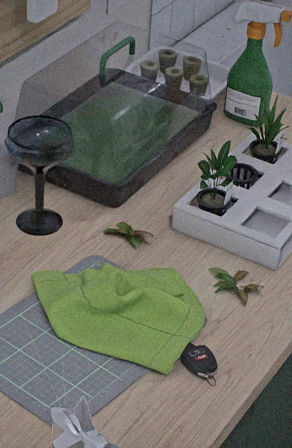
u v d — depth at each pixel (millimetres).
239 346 1516
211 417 1405
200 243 1700
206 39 2351
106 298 1489
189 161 1886
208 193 1726
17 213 1737
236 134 1966
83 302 1505
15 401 1407
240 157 1819
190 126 1882
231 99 1983
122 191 1742
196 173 1857
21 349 1482
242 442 1568
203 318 1540
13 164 1828
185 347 1488
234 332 1539
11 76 1843
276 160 1837
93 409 1400
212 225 1678
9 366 1454
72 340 1488
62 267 1634
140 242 1694
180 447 1361
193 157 1897
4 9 1729
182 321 1527
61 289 1560
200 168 1688
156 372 1466
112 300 1488
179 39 2352
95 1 1994
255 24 1898
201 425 1393
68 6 1889
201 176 1708
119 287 1525
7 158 1862
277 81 2575
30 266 1631
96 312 1519
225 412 1413
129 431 1377
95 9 2004
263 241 1640
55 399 1411
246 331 1542
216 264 1660
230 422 1409
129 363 1472
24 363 1461
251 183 1835
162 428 1385
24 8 1776
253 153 1825
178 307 1533
